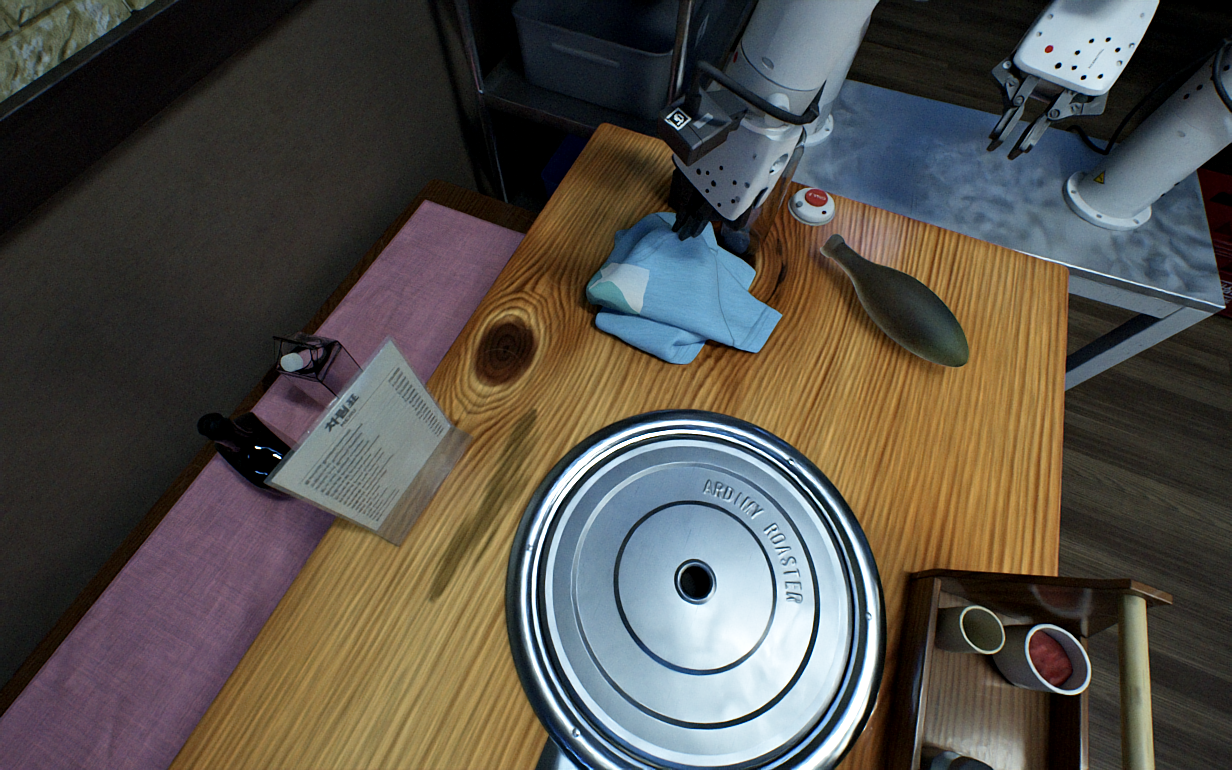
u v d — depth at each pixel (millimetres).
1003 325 653
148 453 811
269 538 787
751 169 452
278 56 767
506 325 638
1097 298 786
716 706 460
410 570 509
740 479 553
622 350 626
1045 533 537
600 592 500
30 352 621
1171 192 826
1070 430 1373
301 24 781
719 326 606
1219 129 649
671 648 478
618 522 531
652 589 500
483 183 1434
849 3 331
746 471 555
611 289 599
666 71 978
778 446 567
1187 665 1128
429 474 552
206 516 800
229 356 882
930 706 458
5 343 596
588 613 492
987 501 551
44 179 559
